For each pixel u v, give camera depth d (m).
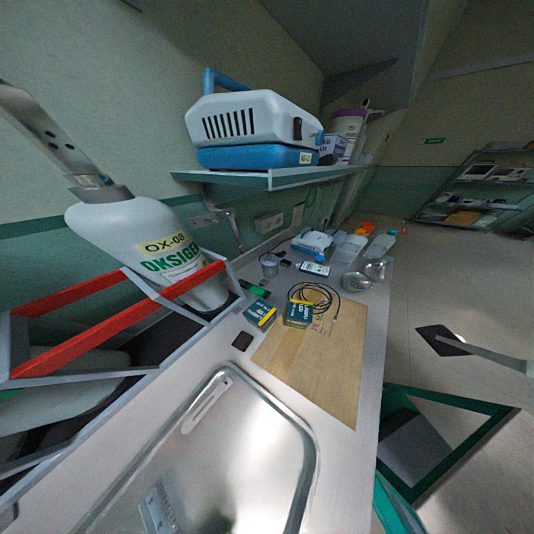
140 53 0.183
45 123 0.109
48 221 0.192
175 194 0.294
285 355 0.330
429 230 2.646
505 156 2.069
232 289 0.474
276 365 0.313
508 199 2.322
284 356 0.328
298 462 0.213
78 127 0.175
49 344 0.256
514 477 0.283
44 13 0.134
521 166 2.059
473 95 1.881
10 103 0.096
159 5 0.176
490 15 1.535
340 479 0.202
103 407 0.243
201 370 0.309
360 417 0.251
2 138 0.146
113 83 0.179
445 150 2.305
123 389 0.261
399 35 0.312
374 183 3.079
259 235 0.634
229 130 0.178
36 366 0.135
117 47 0.169
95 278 0.234
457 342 0.174
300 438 0.232
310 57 0.376
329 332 0.374
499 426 0.341
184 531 0.174
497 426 0.342
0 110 0.099
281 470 0.208
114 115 0.191
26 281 0.202
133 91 0.193
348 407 0.259
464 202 2.390
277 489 0.196
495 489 0.273
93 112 0.178
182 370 0.309
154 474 0.206
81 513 0.183
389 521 0.447
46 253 0.204
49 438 0.216
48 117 0.109
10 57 0.132
